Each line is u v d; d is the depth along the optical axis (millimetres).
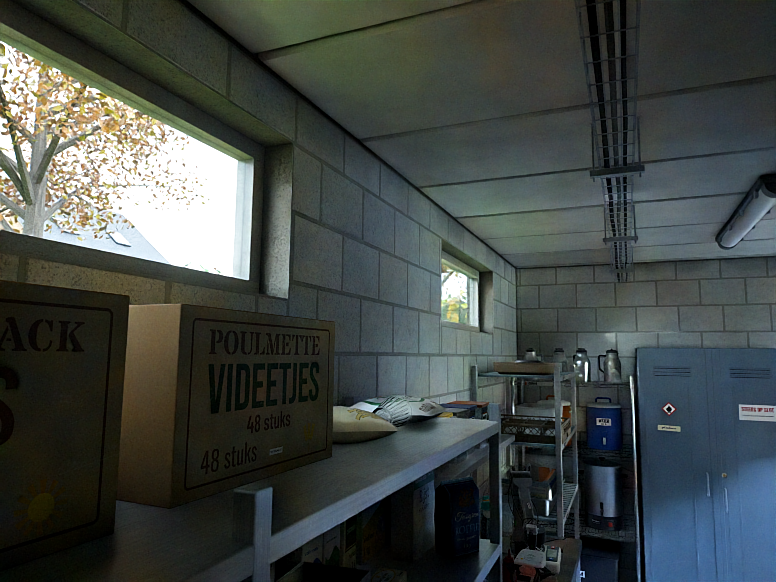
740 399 3674
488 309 3957
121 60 1157
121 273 1036
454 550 1455
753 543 3560
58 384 530
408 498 1443
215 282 1417
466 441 1287
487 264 3819
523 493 2309
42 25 1012
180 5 1197
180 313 700
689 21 1251
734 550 3595
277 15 1248
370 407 1546
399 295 2308
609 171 1756
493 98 1637
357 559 1408
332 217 1794
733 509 3622
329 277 1763
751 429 3632
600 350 4476
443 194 2625
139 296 1071
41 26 1010
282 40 1348
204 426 729
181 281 1176
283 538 601
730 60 1412
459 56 1409
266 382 853
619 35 1041
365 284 2010
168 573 477
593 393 4461
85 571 480
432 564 1414
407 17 1277
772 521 3534
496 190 2551
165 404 693
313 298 1668
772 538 3524
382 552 1495
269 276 1579
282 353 894
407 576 1335
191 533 583
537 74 1494
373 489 814
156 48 1131
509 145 2001
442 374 2810
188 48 1216
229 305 1314
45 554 512
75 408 545
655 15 1231
